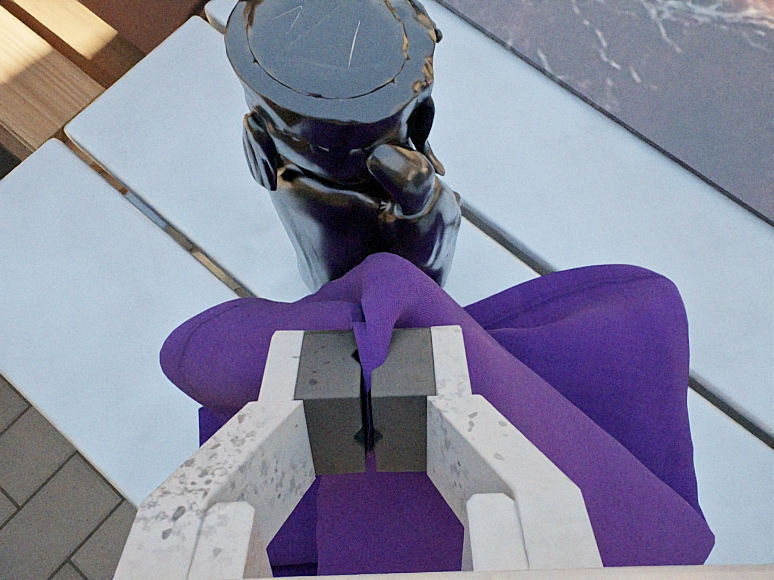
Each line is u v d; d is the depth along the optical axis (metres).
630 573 0.058
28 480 0.867
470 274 0.217
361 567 0.132
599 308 0.196
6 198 0.227
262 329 0.127
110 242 0.221
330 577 0.059
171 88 0.241
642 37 0.244
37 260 0.219
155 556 0.068
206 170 0.230
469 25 0.250
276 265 0.219
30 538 0.844
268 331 0.125
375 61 0.100
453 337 0.097
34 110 0.653
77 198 0.227
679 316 0.190
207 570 0.066
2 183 0.229
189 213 0.225
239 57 0.102
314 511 0.173
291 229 0.157
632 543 0.151
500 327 0.210
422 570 0.128
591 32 0.245
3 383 0.909
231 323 0.137
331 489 0.128
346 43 0.101
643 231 0.222
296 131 0.105
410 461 0.097
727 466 0.198
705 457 0.198
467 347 0.117
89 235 0.222
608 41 0.244
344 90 0.099
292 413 0.086
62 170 0.230
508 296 0.213
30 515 0.853
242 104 0.239
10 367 0.208
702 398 0.205
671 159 0.231
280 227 0.223
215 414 0.179
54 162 0.231
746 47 0.243
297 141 0.108
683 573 0.058
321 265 0.170
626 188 0.228
